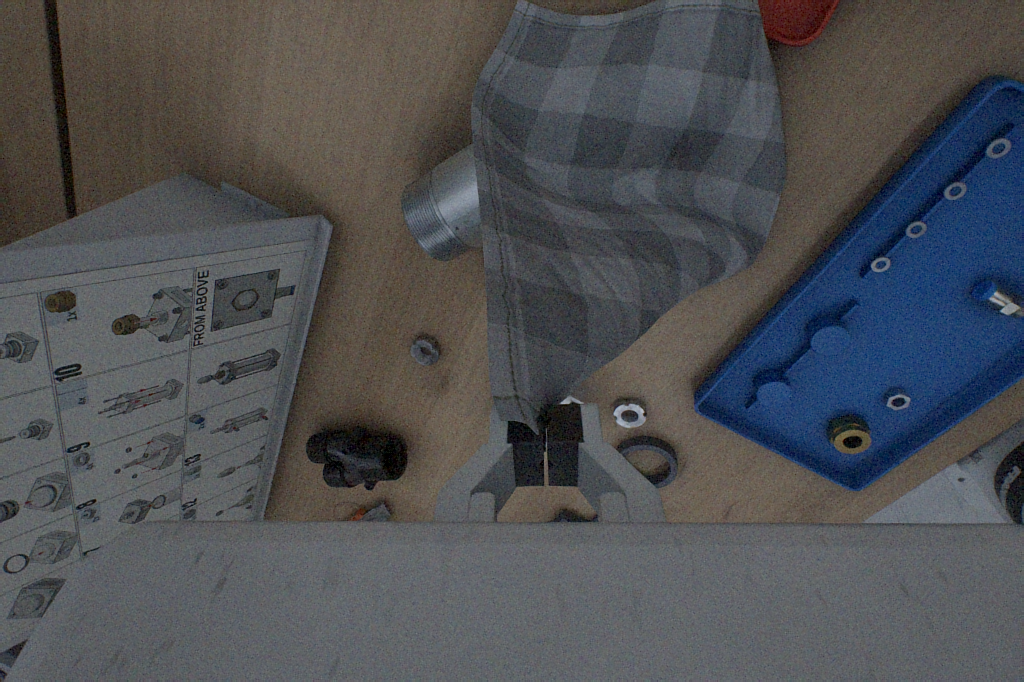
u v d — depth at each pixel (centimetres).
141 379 41.3
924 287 35.2
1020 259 33.0
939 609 9.3
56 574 50.2
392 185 41.0
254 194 44.5
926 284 35.1
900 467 43.4
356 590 10.5
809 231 35.4
